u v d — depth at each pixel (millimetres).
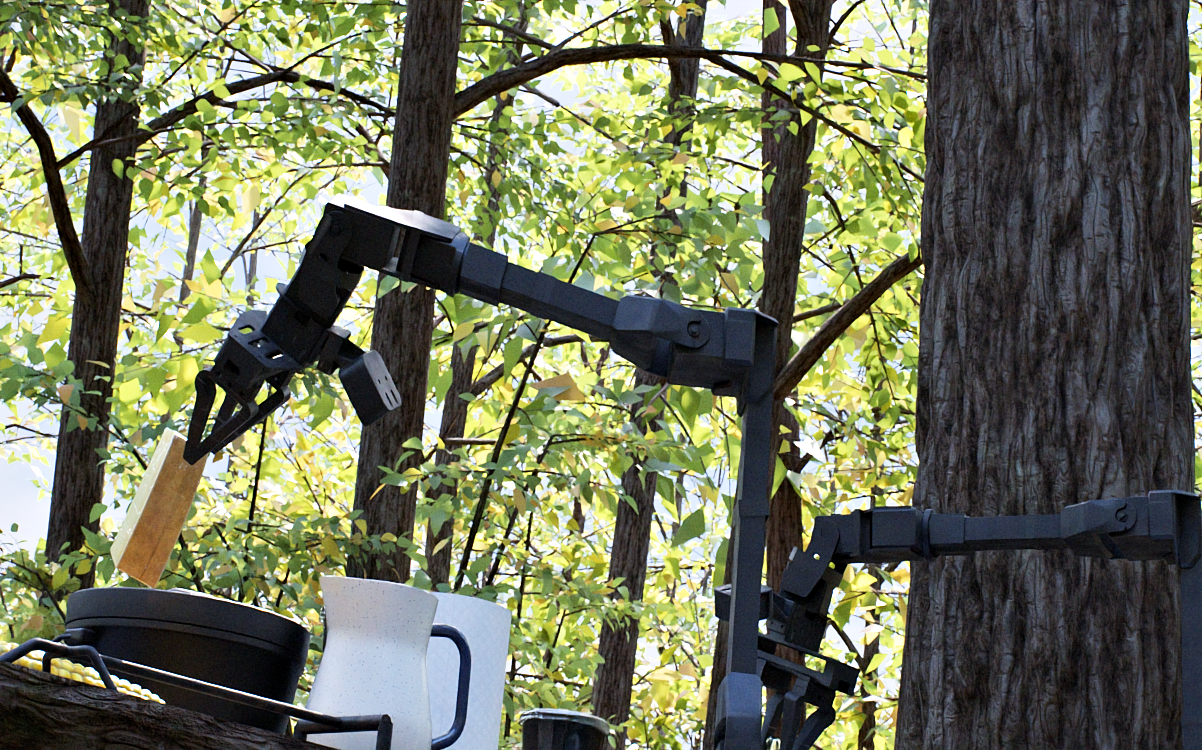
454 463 11979
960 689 4300
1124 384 4372
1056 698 4213
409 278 2101
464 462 36355
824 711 2551
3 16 14479
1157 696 4244
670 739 41643
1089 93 4502
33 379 11601
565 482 11112
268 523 12953
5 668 1806
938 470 4463
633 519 25995
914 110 14097
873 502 40155
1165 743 4258
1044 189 4455
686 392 22061
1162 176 4500
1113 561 4281
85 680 2075
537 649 17941
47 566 16563
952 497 4425
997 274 4461
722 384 2125
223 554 11877
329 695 2218
